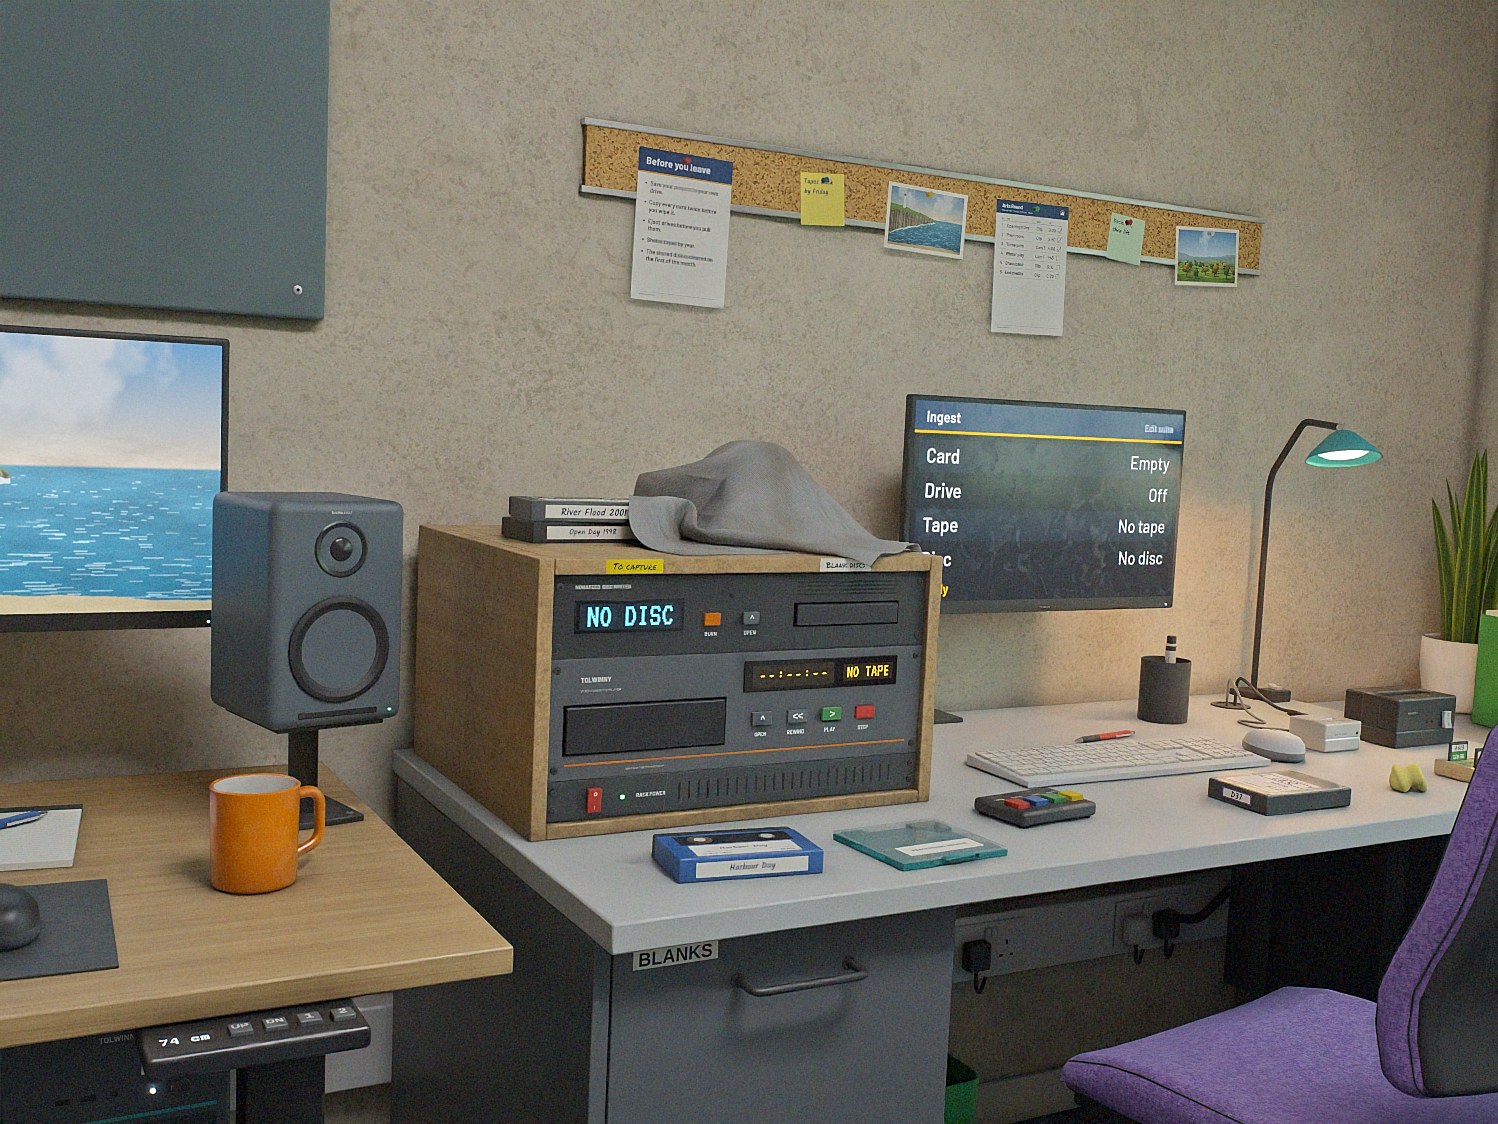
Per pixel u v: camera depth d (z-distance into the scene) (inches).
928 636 70.91
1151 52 98.61
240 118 70.86
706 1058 56.84
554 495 81.49
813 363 88.54
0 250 66.57
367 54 74.31
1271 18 103.48
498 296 78.82
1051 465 89.94
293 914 52.10
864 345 90.14
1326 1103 65.39
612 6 80.23
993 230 93.31
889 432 91.65
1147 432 93.40
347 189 74.51
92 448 62.82
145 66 68.65
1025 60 93.74
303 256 72.90
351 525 60.92
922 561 70.30
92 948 47.74
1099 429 91.48
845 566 68.23
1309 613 111.47
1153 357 101.42
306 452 74.85
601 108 80.52
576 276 80.81
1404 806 75.30
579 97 79.86
